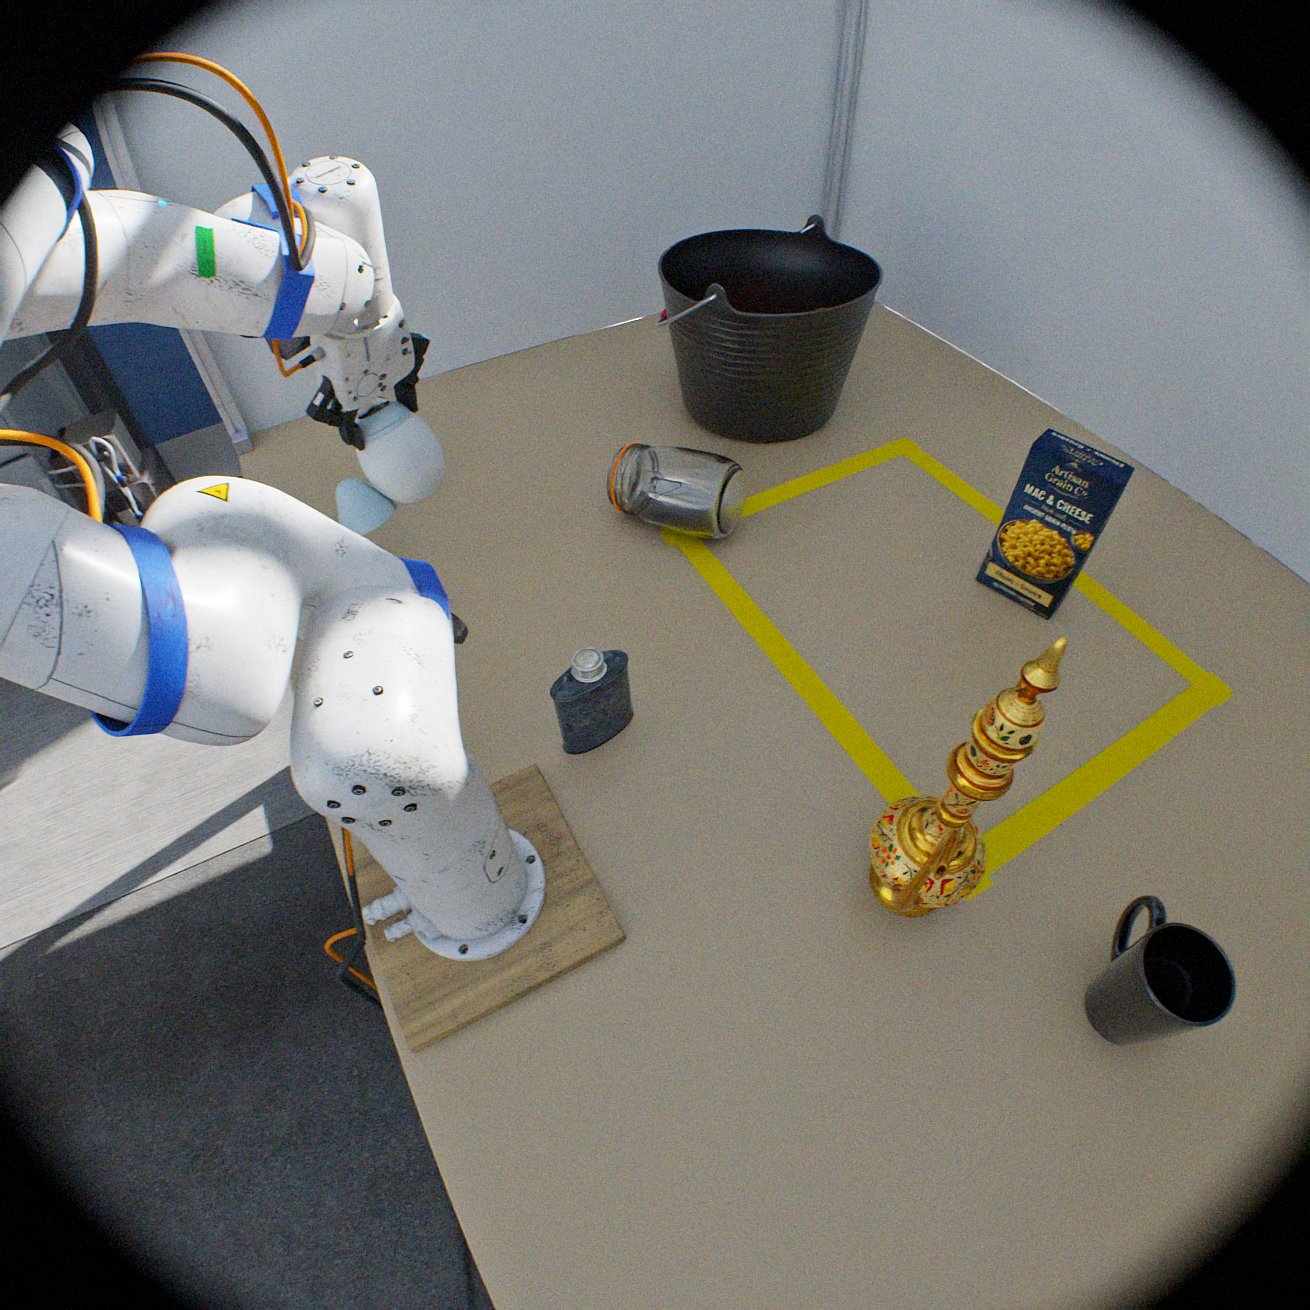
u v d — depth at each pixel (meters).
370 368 0.690
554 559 0.930
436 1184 1.103
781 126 1.227
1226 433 0.917
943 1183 0.488
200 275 0.410
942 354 1.275
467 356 1.257
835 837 0.674
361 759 0.364
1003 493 1.007
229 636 0.321
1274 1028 0.538
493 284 1.189
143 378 1.970
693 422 1.132
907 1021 0.566
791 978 0.592
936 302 1.288
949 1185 0.487
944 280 1.248
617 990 0.588
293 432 1.147
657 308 1.382
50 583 0.264
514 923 0.598
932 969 0.593
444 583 0.905
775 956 0.604
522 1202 0.488
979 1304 0.433
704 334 0.954
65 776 1.615
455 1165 0.503
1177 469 1.007
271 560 0.361
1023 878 0.642
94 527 0.290
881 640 0.831
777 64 1.138
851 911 0.628
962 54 0.997
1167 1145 0.490
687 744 0.743
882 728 0.752
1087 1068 0.534
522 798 0.686
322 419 0.707
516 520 0.983
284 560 0.372
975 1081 0.534
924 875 0.497
